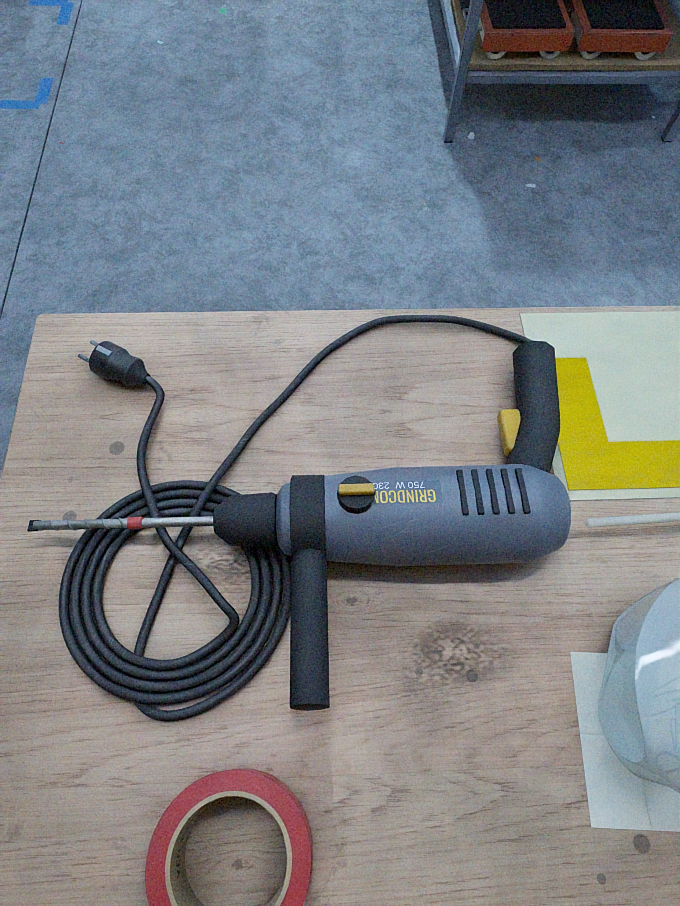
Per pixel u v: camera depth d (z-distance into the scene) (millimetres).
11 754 464
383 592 526
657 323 663
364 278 1791
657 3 1883
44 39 2262
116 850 439
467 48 1790
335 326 652
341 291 1767
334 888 432
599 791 463
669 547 551
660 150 2078
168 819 405
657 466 585
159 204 1902
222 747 470
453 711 486
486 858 442
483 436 597
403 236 1870
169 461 576
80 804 451
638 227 1913
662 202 1966
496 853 444
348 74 2217
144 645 497
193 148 2020
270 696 487
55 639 502
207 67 2214
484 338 650
